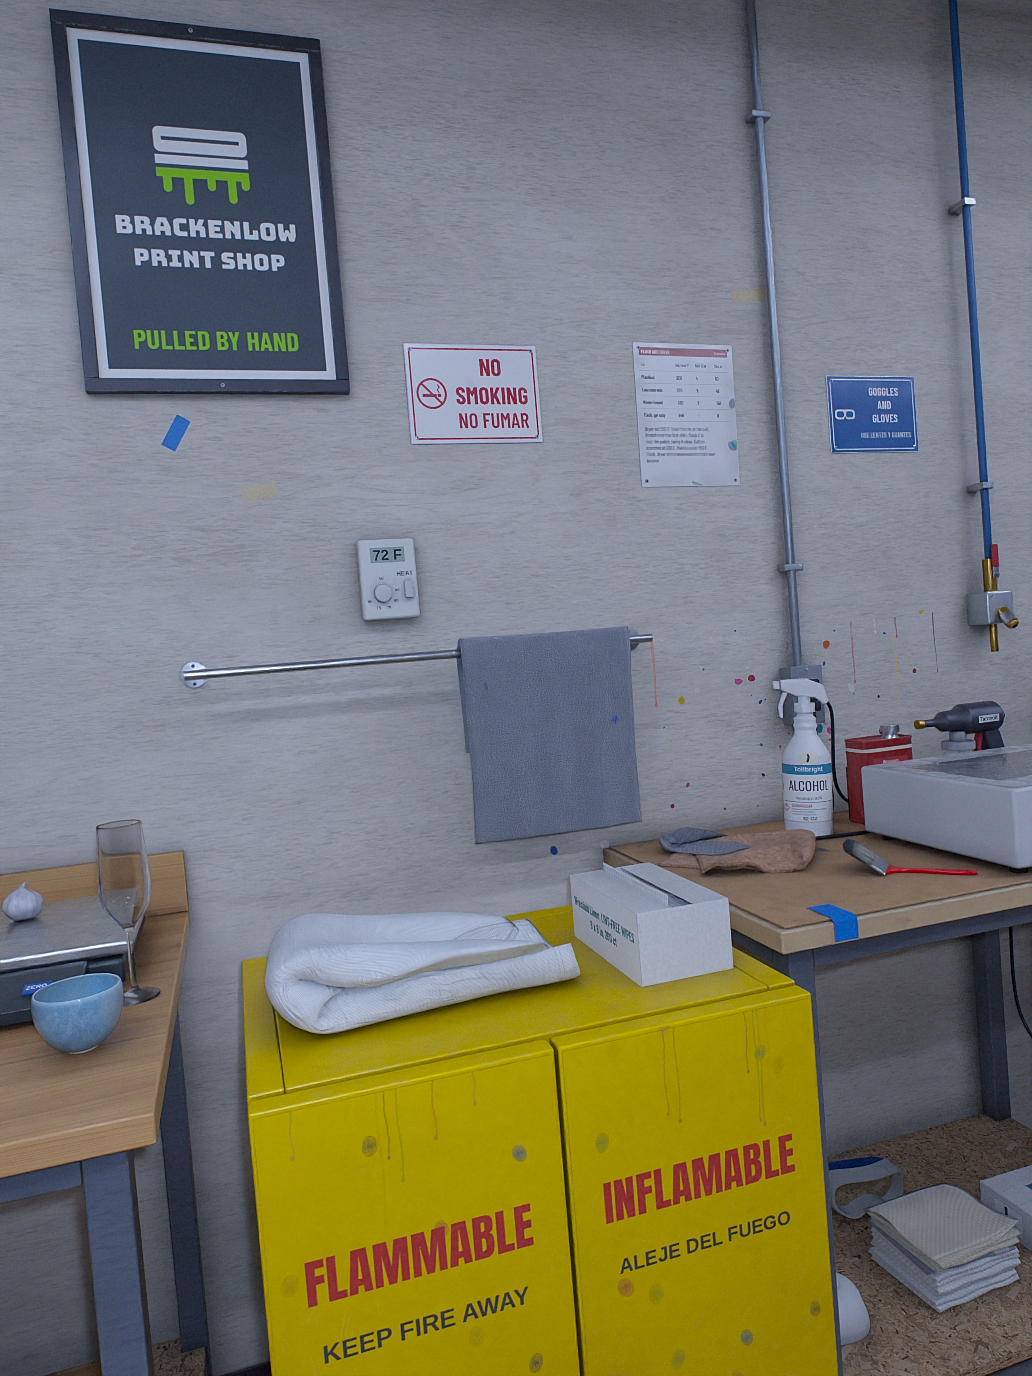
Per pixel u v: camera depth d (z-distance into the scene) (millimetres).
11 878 1454
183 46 1529
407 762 1655
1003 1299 1462
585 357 1751
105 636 1508
